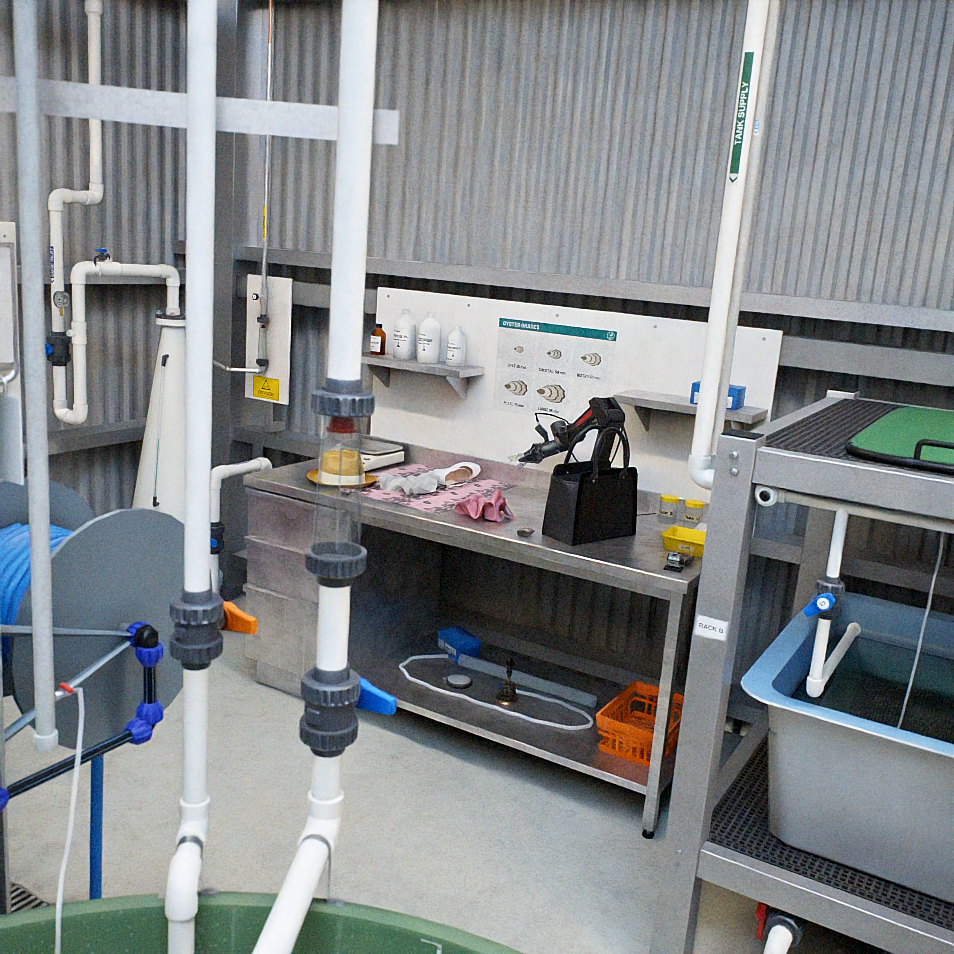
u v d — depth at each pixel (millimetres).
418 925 1383
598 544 3303
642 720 3654
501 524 3450
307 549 1354
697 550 3229
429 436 4335
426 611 4264
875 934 2283
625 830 3278
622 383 3836
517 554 3324
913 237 3384
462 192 4247
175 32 4726
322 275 4722
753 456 2240
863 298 3519
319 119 1263
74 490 4703
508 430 4128
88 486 4769
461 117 4184
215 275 4702
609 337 3832
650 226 3845
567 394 3963
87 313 4588
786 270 3627
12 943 1325
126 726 1674
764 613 3889
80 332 4064
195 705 1392
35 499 1277
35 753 3469
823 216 3542
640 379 3796
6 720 3676
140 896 1400
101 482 4831
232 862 2961
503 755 3698
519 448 4115
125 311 4785
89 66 4055
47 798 3210
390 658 4032
